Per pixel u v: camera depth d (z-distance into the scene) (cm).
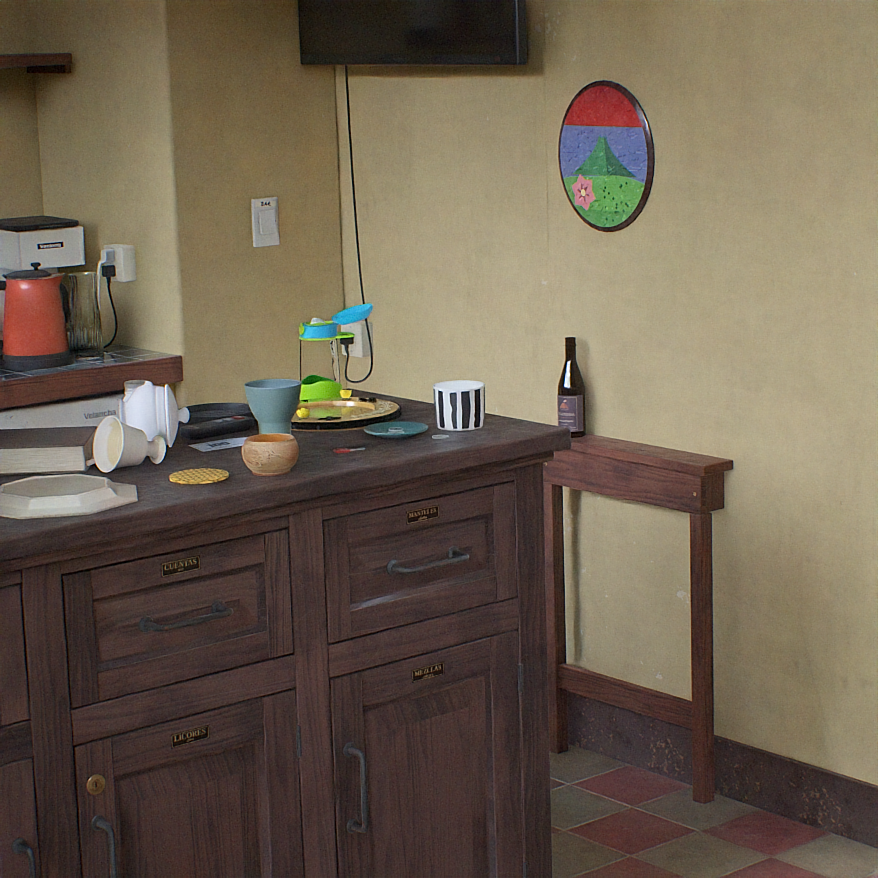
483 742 385.4
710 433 478.8
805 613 465.6
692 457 477.8
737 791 485.7
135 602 336.3
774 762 475.8
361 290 556.7
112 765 336.3
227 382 552.0
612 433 502.4
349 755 365.0
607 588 511.2
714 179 467.6
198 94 536.1
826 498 456.4
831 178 443.0
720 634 486.1
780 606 470.9
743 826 471.9
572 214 502.4
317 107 558.7
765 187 457.0
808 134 445.9
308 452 367.8
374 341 565.2
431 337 547.3
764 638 475.9
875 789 455.0
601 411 504.2
